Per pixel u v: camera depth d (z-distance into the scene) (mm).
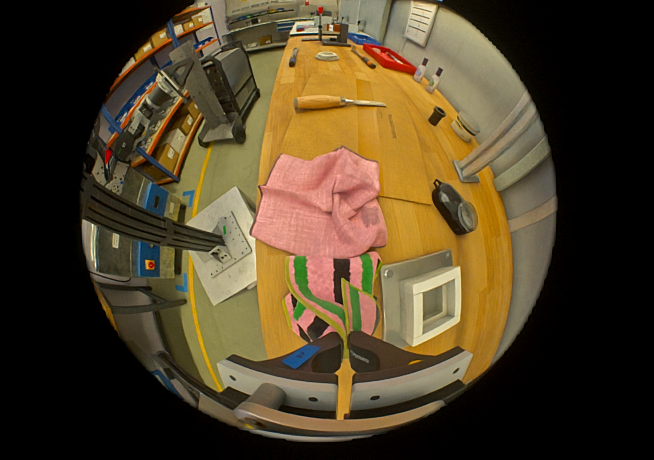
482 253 204
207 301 877
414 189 246
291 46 543
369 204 216
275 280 197
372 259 181
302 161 251
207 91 906
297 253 206
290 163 247
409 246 215
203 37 1084
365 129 291
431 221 229
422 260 196
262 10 1428
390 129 295
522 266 139
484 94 216
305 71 396
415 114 331
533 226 119
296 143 273
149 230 216
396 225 227
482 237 217
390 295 180
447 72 333
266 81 1846
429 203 237
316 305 115
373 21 595
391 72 435
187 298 861
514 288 146
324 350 59
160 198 767
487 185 265
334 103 297
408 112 326
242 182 1226
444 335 154
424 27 259
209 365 629
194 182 1226
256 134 1417
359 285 166
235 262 571
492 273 185
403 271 191
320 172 230
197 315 819
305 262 174
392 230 224
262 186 219
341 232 195
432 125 321
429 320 147
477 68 177
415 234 222
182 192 1189
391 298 178
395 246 215
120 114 335
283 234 216
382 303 178
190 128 1357
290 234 215
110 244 278
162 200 788
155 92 152
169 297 832
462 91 311
